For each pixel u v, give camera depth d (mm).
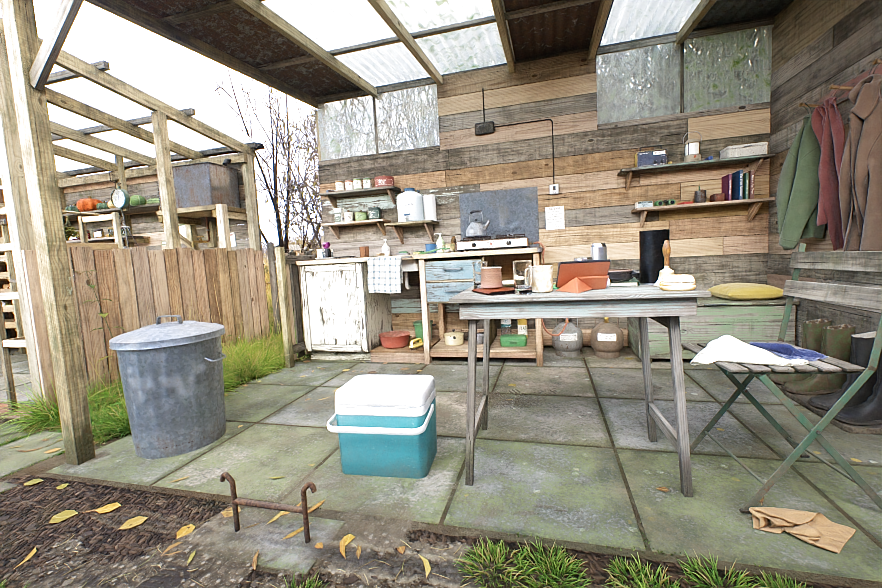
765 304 2597
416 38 2706
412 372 2936
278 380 2918
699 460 1538
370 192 3641
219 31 2466
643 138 3084
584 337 3349
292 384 2801
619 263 3218
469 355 1402
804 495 1296
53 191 1709
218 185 3813
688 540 1127
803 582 971
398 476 1531
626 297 1220
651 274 1442
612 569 1033
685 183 3041
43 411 2257
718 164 2906
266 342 4104
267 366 3140
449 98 3444
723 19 2865
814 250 2426
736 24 2855
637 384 2421
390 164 3644
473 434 1430
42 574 1131
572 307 1284
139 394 1755
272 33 2565
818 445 1600
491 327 3206
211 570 1111
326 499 1415
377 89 3603
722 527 1171
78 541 1265
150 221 4535
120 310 2789
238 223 4225
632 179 3134
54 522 1362
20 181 2285
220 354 2012
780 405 2004
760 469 1456
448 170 3510
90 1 1915
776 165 2798
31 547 1249
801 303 2566
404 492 1432
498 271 1485
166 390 1769
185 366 1807
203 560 1149
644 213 2995
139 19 2123
